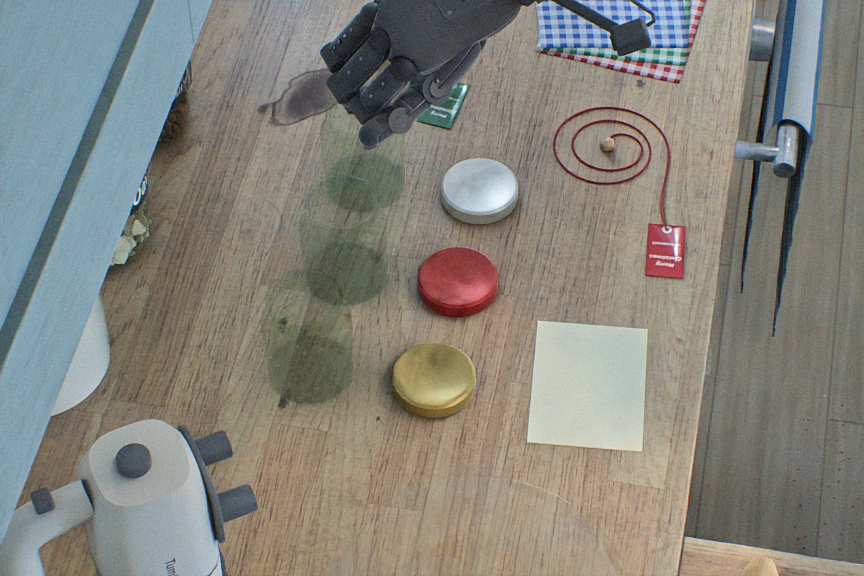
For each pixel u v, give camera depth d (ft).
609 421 4.845
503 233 5.239
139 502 3.983
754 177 6.907
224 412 4.877
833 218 9.241
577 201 5.308
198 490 4.046
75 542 4.643
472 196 5.269
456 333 5.027
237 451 4.803
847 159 9.479
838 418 8.511
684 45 5.677
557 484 4.733
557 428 4.833
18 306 2.715
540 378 4.930
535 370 4.946
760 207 9.290
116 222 3.062
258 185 5.357
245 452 4.801
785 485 8.299
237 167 5.400
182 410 4.883
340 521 4.673
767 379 8.652
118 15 3.007
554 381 4.924
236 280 5.145
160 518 4.009
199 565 4.166
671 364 4.957
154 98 3.172
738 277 9.020
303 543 4.635
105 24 2.951
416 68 4.491
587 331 5.023
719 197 5.312
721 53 5.663
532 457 4.783
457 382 4.879
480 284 5.076
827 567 4.579
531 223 5.260
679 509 4.684
